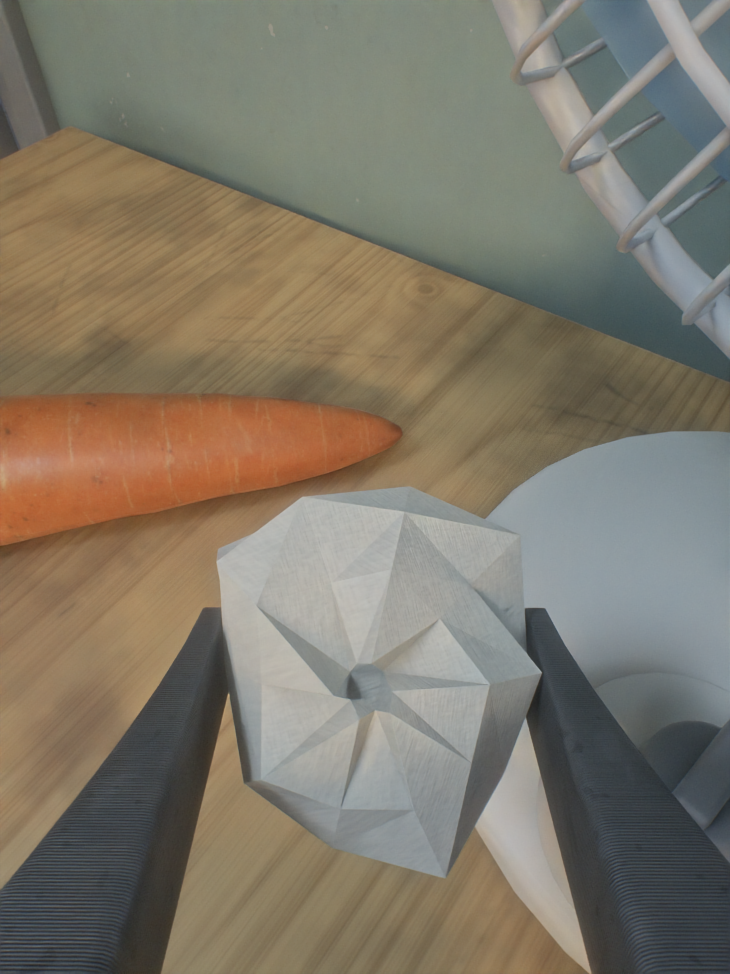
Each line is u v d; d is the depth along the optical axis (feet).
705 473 0.888
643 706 0.665
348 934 0.664
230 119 1.489
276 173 1.508
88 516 0.894
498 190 1.228
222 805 0.737
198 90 1.491
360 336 1.186
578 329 1.183
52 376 1.143
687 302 0.451
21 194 1.489
